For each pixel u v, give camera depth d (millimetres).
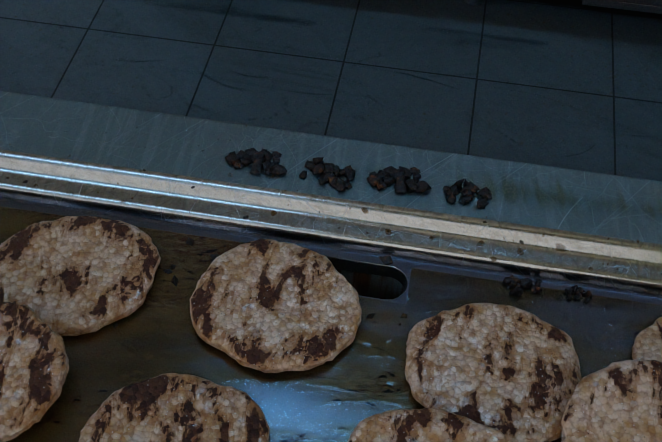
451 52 2173
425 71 2130
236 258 667
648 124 2033
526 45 2194
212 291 648
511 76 2124
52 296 643
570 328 649
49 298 641
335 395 613
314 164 703
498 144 1987
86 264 661
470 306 644
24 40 2174
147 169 703
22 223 700
